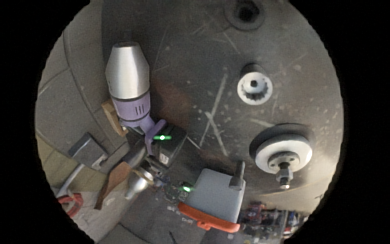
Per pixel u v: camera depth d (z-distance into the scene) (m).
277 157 0.124
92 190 0.477
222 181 0.266
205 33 0.101
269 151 0.135
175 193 6.511
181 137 0.218
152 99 0.229
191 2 0.078
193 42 0.114
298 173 0.149
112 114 0.286
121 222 4.016
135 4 0.096
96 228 0.745
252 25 0.055
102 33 0.161
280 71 0.086
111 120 0.326
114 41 0.165
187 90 0.169
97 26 0.140
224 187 0.251
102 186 0.609
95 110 0.310
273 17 0.054
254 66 0.088
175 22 0.104
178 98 0.190
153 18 0.108
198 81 0.149
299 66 0.069
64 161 0.217
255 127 0.149
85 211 0.417
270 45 0.076
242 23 0.058
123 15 0.115
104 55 0.211
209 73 0.134
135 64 0.124
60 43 0.075
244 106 0.138
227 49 0.103
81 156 0.275
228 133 0.185
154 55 0.152
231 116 0.160
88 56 0.177
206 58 0.122
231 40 0.094
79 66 0.168
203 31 0.100
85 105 0.253
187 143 0.277
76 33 0.101
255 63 0.097
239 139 0.181
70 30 0.079
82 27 0.104
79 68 0.171
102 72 0.254
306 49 0.053
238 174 0.194
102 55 0.216
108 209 1.011
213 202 0.222
